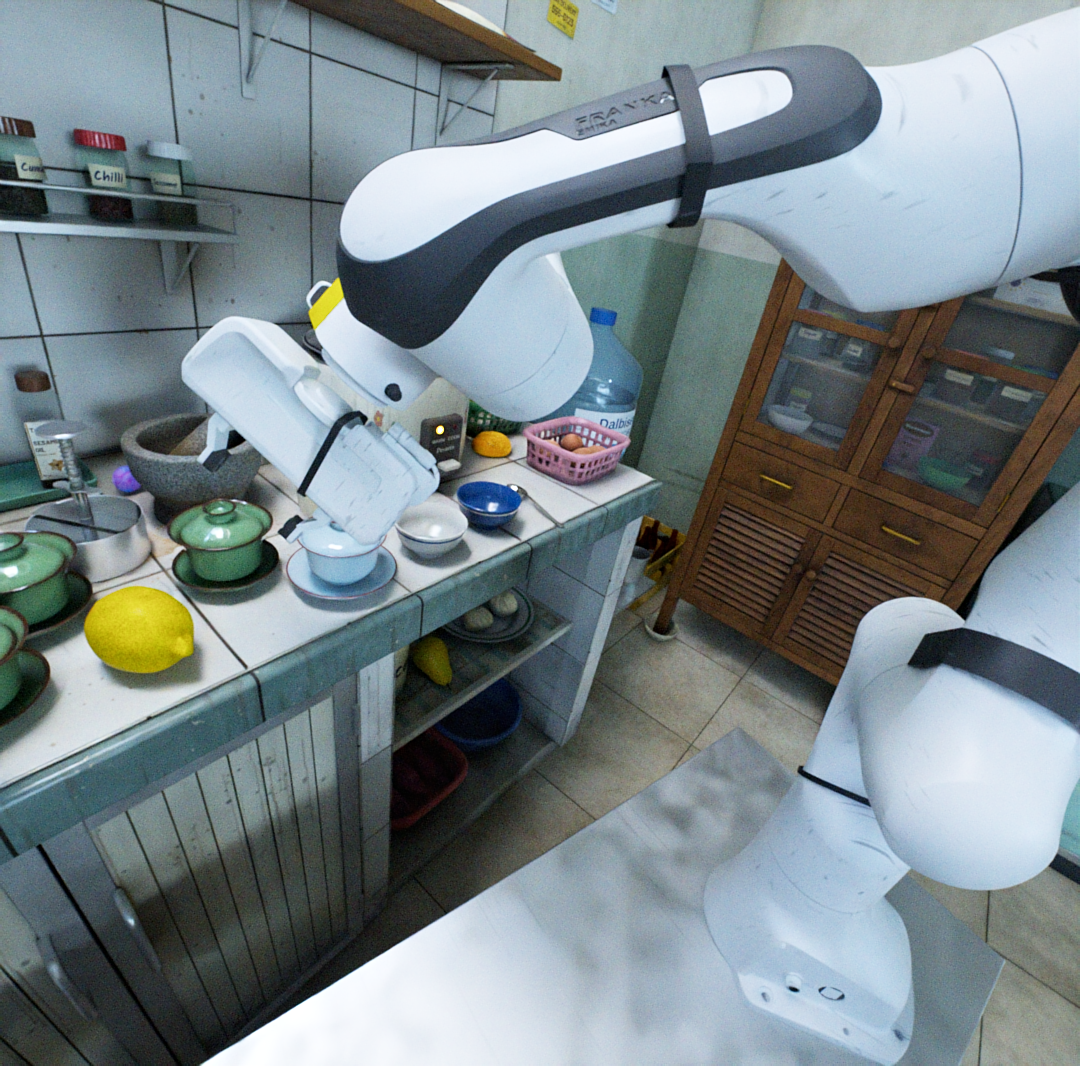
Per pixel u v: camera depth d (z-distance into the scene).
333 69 0.802
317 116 0.817
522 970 0.502
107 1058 0.590
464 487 0.816
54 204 0.636
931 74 0.218
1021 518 1.570
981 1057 1.000
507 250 0.243
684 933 0.554
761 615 1.700
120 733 0.431
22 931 0.437
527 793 1.354
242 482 0.676
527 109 1.116
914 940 0.581
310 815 0.693
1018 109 0.204
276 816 0.640
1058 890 1.339
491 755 1.362
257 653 0.528
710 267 1.924
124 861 0.491
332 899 0.839
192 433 0.670
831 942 0.474
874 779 0.357
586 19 1.120
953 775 0.311
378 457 0.418
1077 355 1.058
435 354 0.293
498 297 0.267
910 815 0.321
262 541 0.603
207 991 0.686
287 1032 0.431
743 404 1.531
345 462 0.422
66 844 0.432
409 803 1.209
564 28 1.088
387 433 0.427
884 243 0.235
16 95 0.569
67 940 0.473
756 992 0.507
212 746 0.490
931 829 0.312
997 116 0.207
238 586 0.572
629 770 1.465
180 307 0.796
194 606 0.565
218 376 0.399
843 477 1.422
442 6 0.703
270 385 0.404
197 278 0.796
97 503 0.607
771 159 0.210
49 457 0.669
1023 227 0.222
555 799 1.353
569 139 0.230
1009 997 1.101
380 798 0.813
